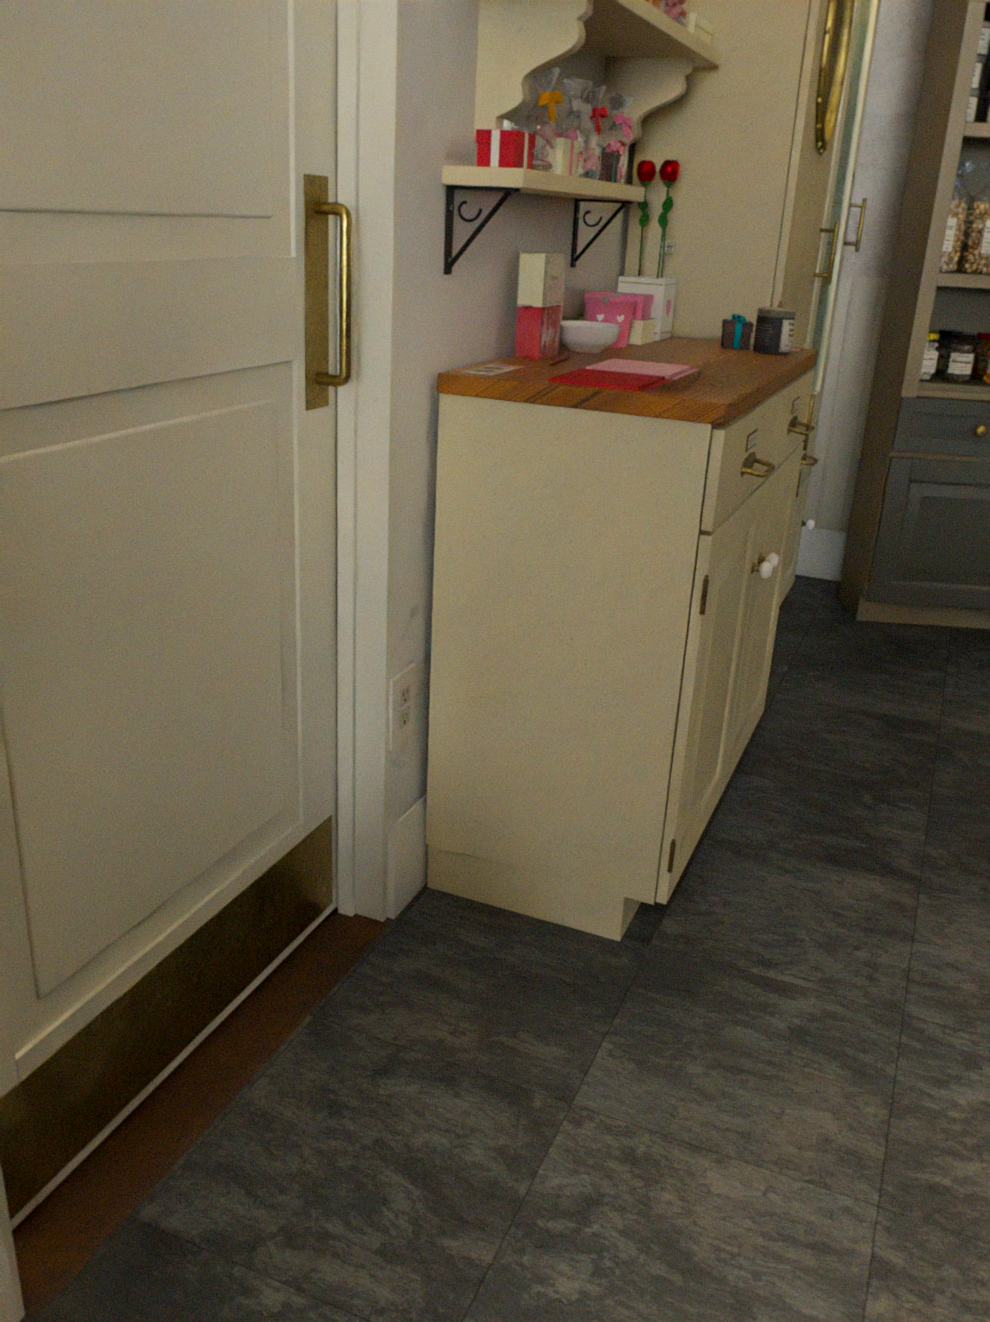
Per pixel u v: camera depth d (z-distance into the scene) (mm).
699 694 1746
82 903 1298
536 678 1783
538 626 1752
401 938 1867
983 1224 1374
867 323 3620
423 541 1776
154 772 1380
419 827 1951
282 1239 1308
